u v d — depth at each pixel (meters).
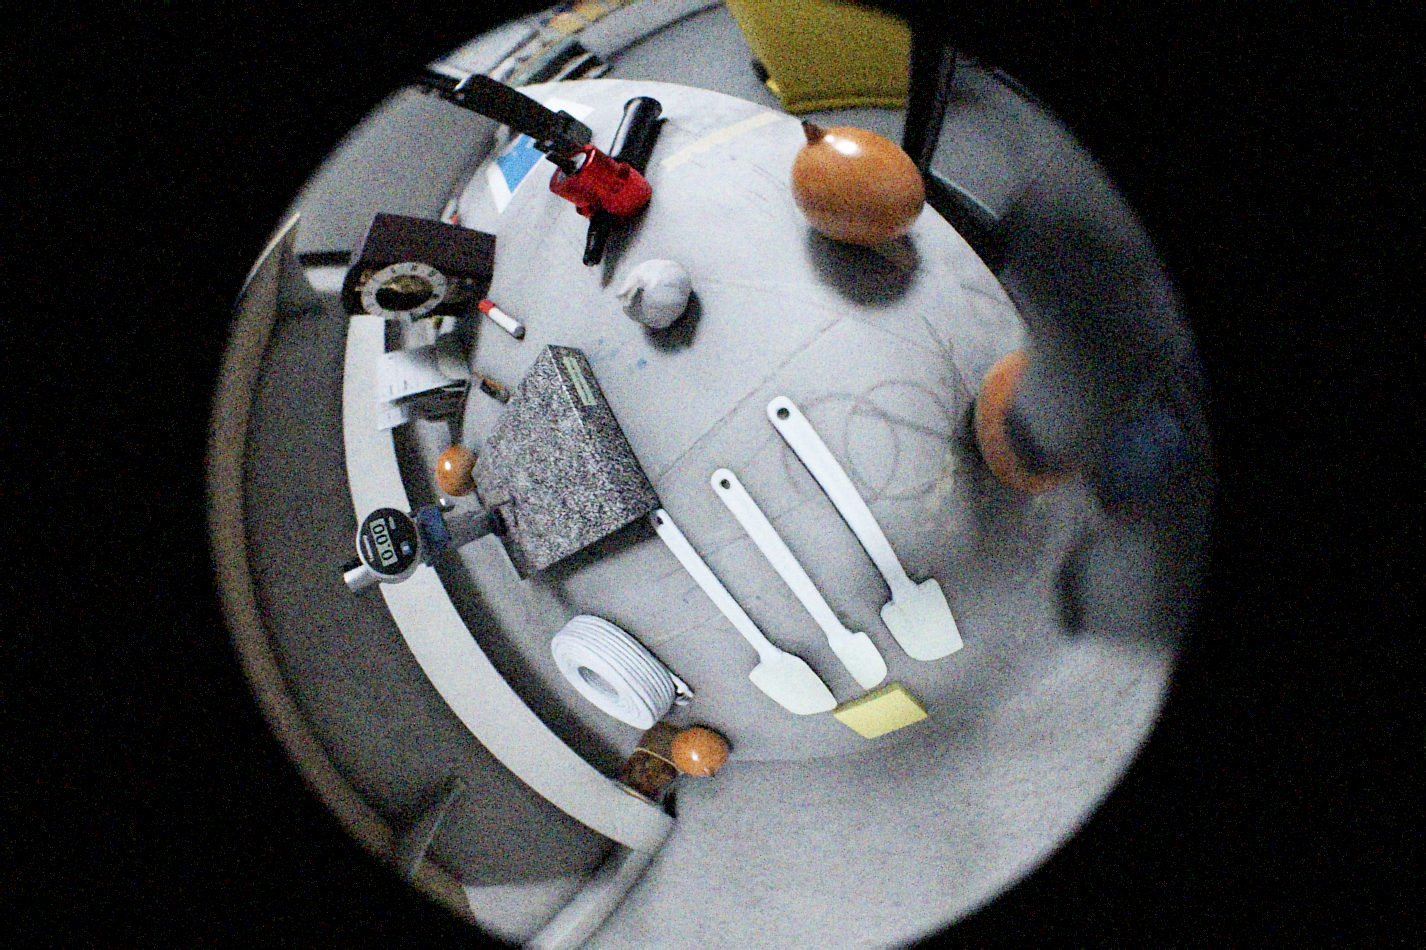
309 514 0.129
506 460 0.242
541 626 0.419
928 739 0.221
